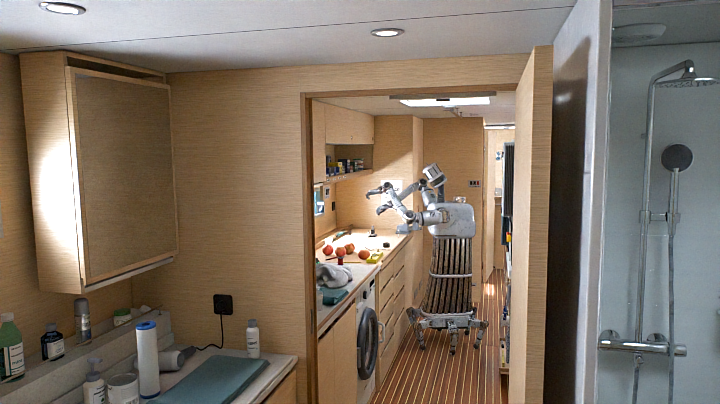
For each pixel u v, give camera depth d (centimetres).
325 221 473.1
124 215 176.2
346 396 269.4
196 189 205.2
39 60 155.0
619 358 169.4
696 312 161.9
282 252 198.7
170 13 114.4
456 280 422.0
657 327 165.4
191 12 113.7
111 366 180.4
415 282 510.9
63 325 182.1
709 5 113.0
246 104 195.4
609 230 165.7
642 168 161.1
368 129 461.9
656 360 166.6
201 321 211.7
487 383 363.5
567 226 114.0
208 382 173.6
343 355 262.5
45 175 159.4
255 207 199.4
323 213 465.5
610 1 83.7
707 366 162.9
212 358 192.8
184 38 140.3
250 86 194.1
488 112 464.3
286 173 194.4
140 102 183.2
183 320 213.9
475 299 552.2
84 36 136.4
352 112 408.3
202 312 211.1
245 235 201.9
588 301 89.9
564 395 113.8
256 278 202.9
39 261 163.9
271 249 199.7
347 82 184.3
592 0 89.6
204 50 157.6
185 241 209.3
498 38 145.1
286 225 196.9
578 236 99.5
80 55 159.1
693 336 162.9
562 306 119.5
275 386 188.8
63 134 155.9
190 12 113.7
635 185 162.2
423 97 282.7
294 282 198.8
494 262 702.2
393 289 395.1
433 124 542.2
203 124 201.0
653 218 155.7
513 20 124.5
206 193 204.2
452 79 174.8
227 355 201.0
